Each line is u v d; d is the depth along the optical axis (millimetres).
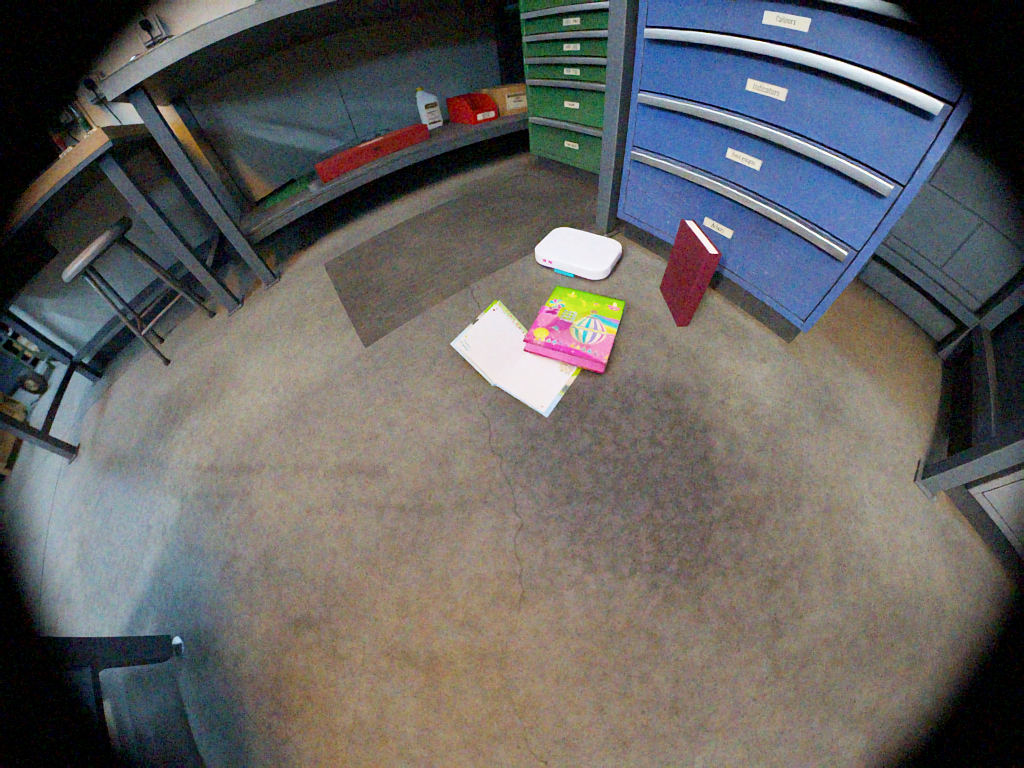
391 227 1064
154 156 633
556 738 299
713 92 390
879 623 287
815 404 530
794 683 281
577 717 314
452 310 762
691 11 299
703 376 596
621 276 782
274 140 992
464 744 299
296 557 463
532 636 386
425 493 520
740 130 404
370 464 557
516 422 580
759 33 256
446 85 1273
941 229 430
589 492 498
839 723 221
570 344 603
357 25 779
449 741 302
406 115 1291
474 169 1339
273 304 901
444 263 866
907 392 506
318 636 388
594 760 274
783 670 297
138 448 629
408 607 418
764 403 547
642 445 533
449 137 1066
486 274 827
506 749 294
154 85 357
